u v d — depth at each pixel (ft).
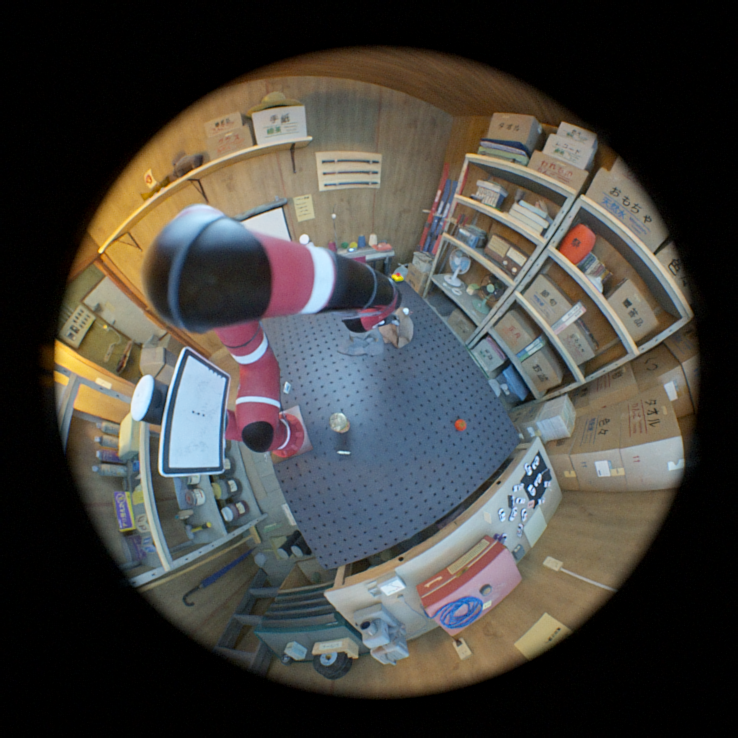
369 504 1.783
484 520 1.447
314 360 2.703
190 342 3.849
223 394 0.956
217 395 0.884
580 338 1.830
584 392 2.079
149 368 2.075
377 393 2.518
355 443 2.162
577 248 1.110
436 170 2.966
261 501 3.114
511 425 2.361
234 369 4.878
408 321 2.717
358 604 0.820
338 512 1.695
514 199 2.019
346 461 2.039
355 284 0.642
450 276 5.354
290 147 1.259
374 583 1.013
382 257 4.577
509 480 1.701
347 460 2.046
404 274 6.544
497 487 1.723
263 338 1.093
